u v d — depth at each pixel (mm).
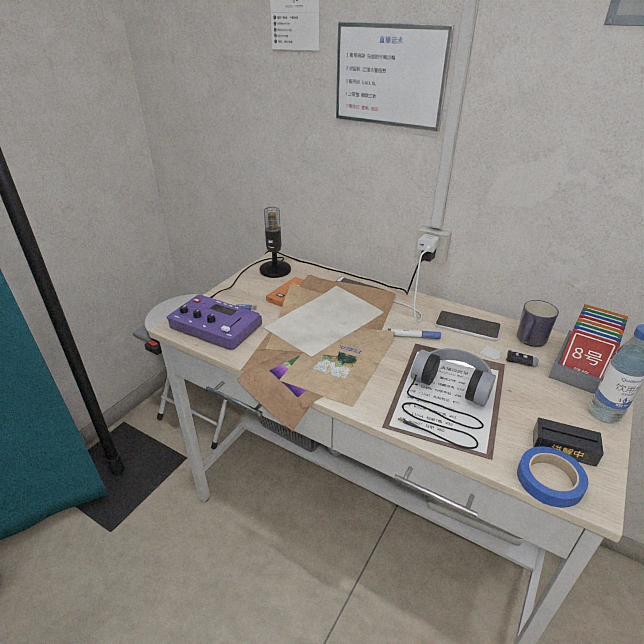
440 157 1169
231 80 1387
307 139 1354
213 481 1730
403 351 1152
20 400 1335
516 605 1380
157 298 1968
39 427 1396
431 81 1097
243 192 1582
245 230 1666
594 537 812
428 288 1393
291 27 1211
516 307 1278
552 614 972
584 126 993
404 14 1064
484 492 894
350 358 1124
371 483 1511
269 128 1402
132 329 1902
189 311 1232
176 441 1885
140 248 1812
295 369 1091
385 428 947
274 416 1140
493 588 1419
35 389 1327
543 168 1074
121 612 1365
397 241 1368
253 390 1063
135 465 1778
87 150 1510
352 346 1163
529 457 858
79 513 1624
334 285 1389
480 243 1240
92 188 1565
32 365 1285
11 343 1238
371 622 1342
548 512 835
